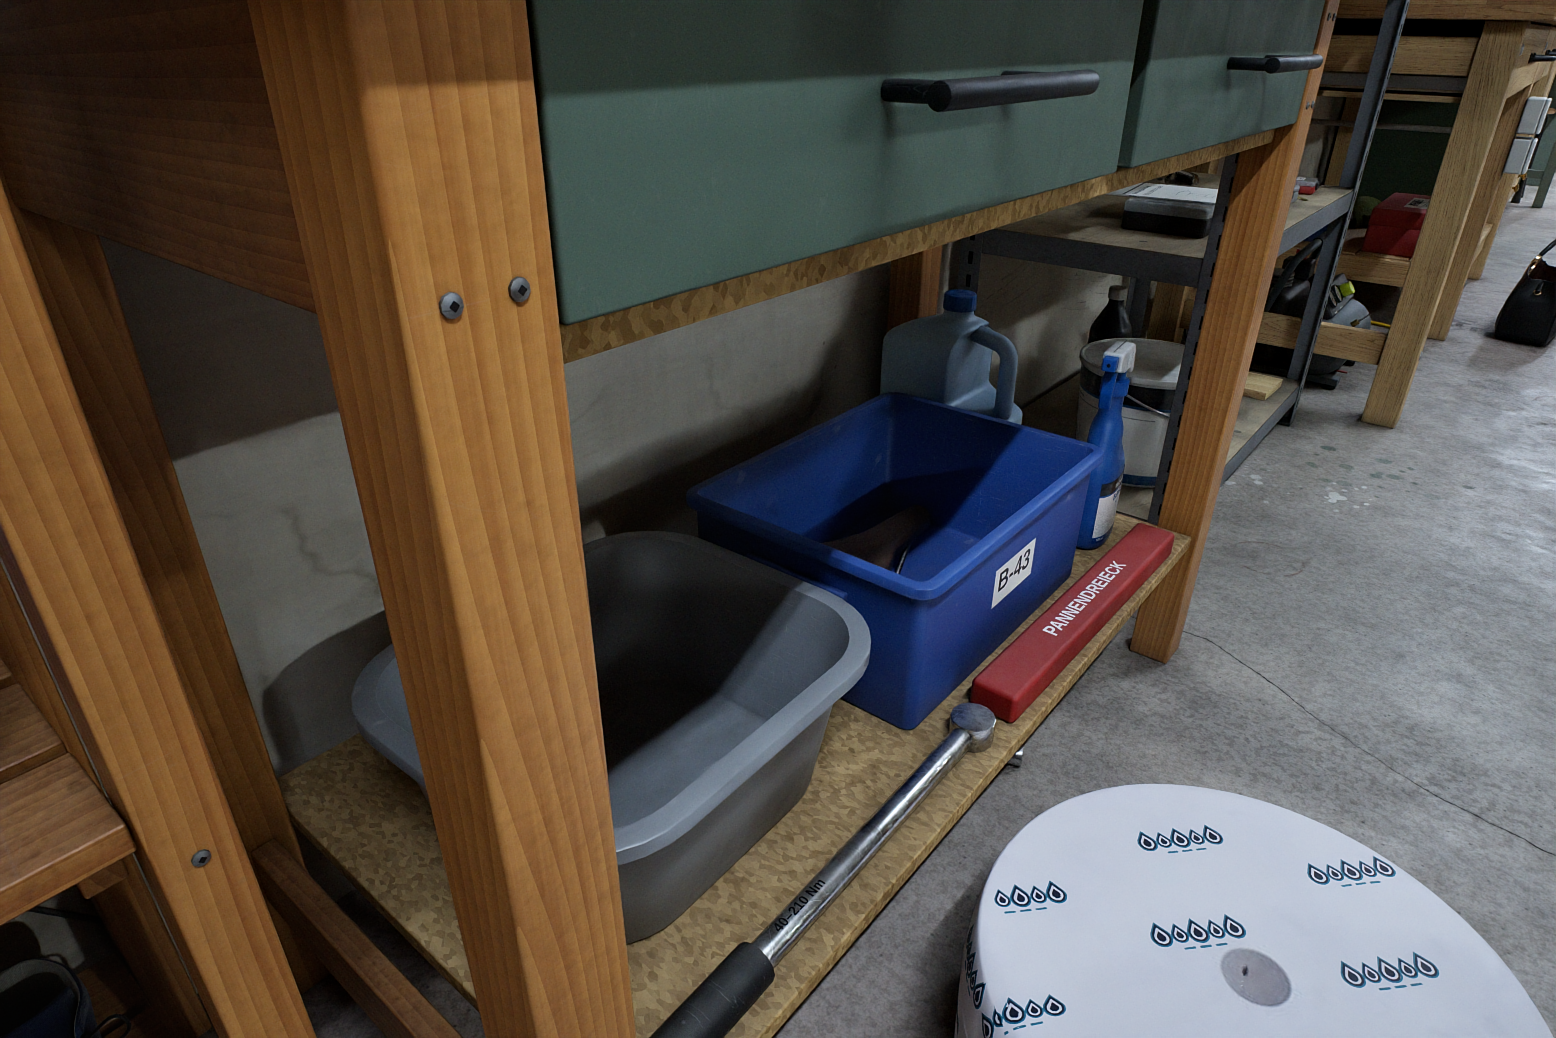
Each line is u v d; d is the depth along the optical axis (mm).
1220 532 1666
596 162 296
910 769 842
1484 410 2206
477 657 317
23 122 464
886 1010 855
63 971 616
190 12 308
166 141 359
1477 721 1213
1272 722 1211
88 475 321
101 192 427
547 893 385
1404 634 1387
